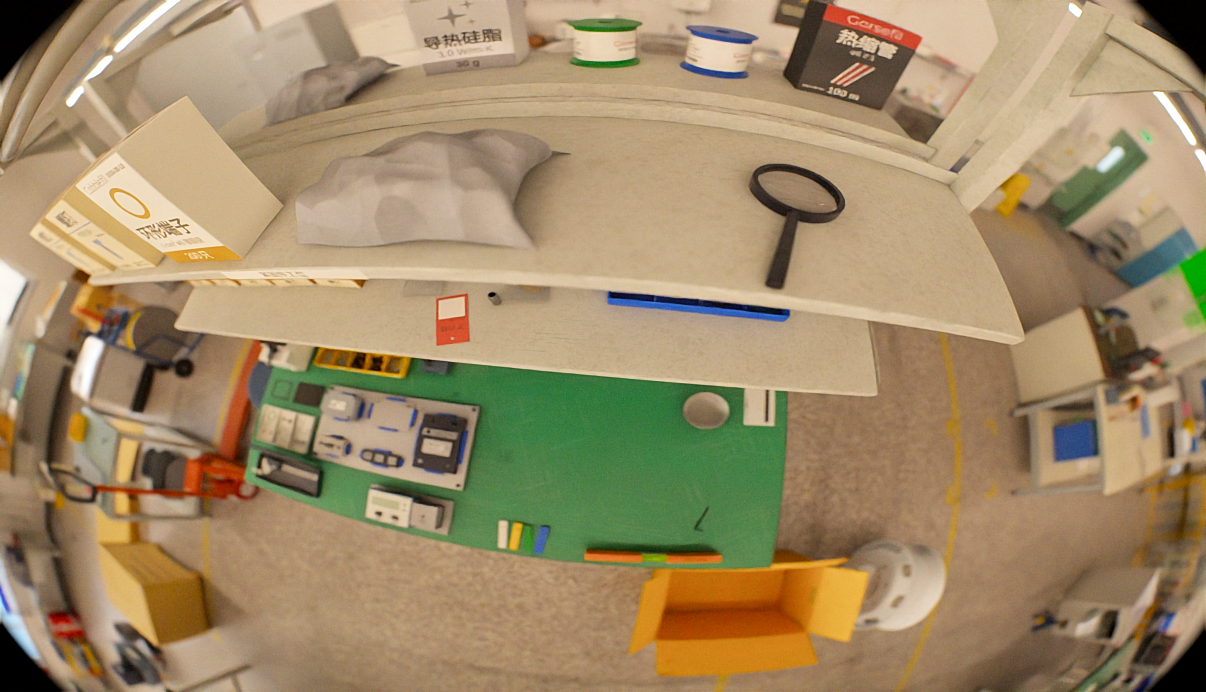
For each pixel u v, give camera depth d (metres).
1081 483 1.375
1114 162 1.240
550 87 0.364
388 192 0.226
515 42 0.396
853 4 1.188
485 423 0.919
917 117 1.868
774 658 0.857
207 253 0.258
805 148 0.339
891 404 1.715
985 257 0.284
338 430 0.887
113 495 0.722
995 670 0.767
